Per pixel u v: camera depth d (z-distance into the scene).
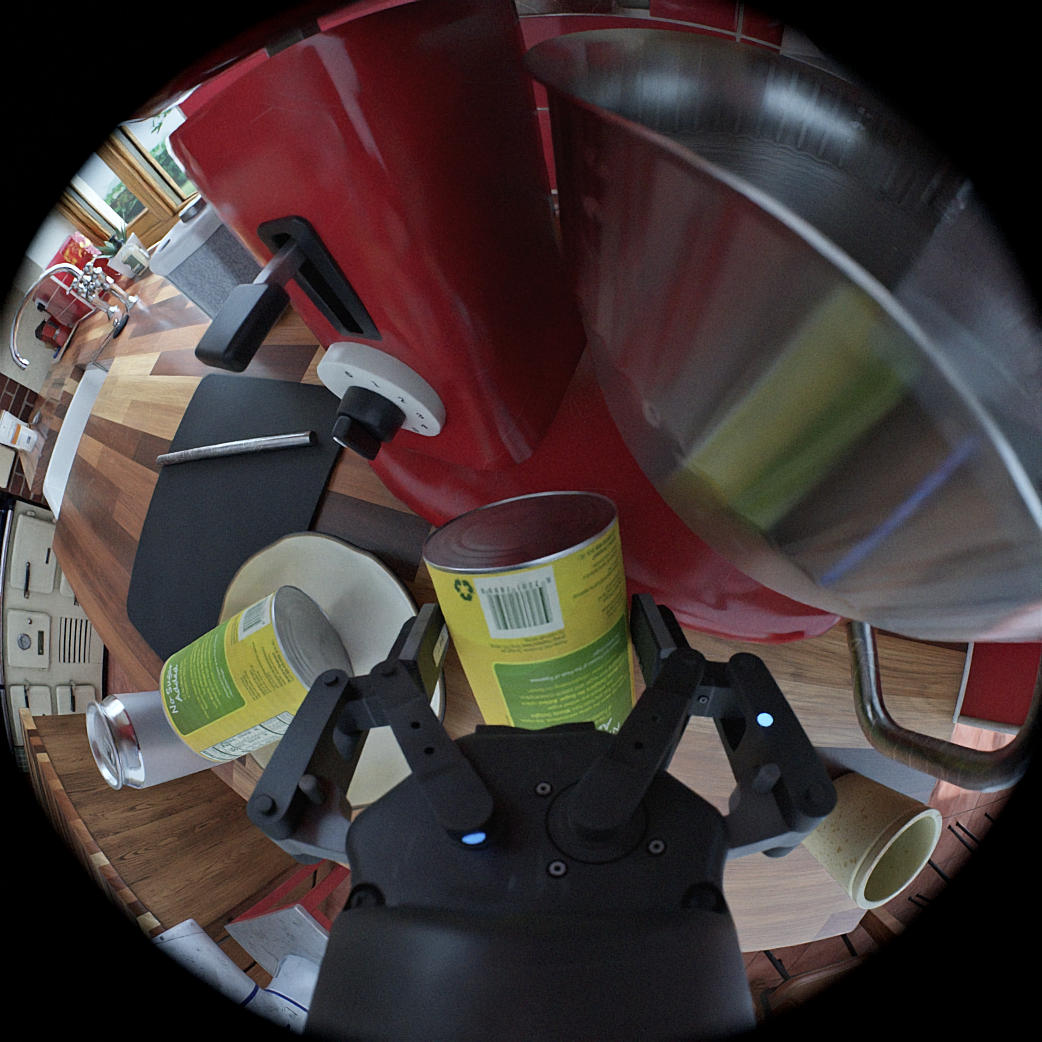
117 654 0.263
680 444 0.065
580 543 0.113
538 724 0.131
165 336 0.377
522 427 0.194
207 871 0.444
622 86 0.068
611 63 0.057
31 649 0.720
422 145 0.063
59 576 0.983
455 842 0.056
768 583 0.091
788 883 0.144
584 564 0.115
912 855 0.078
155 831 0.443
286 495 0.257
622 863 0.050
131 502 0.304
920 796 0.134
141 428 0.332
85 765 0.430
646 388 0.064
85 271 0.307
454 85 0.055
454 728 0.210
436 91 0.052
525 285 0.148
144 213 0.460
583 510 0.144
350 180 0.062
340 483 0.257
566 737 0.083
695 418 0.055
